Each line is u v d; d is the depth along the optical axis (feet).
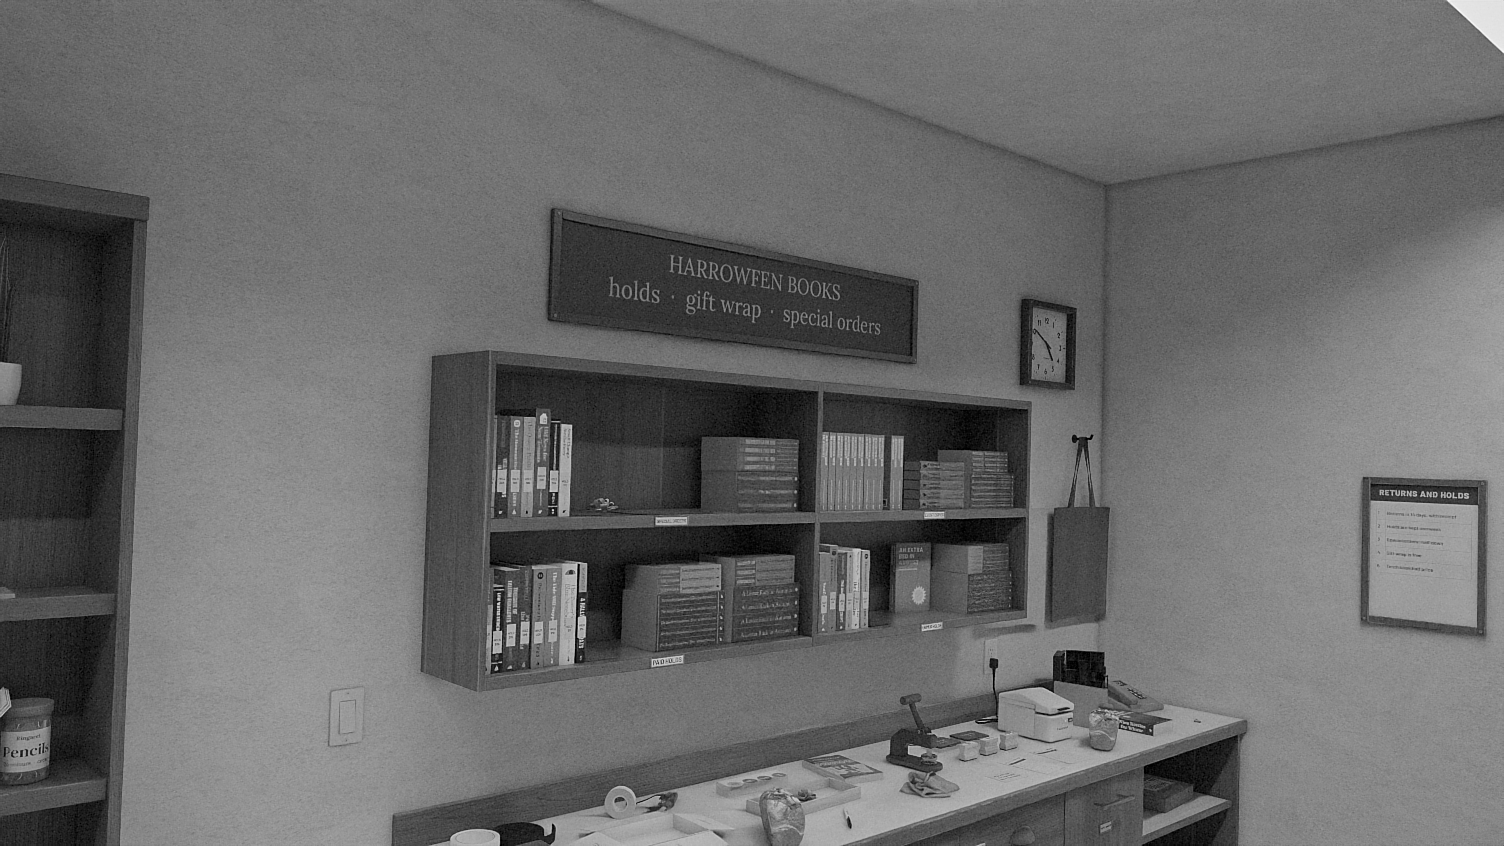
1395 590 11.487
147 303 6.716
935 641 11.811
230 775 7.034
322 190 7.429
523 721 8.455
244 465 7.092
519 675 7.493
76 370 6.387
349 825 7.549
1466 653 11.016
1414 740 11.325
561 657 7.850
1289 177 12.470
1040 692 11.634
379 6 7.696
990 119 11.563
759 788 9.352
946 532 11.886
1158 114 11.241
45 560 6.284
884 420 11.211
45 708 5.939
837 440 9.737
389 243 7.743
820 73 10.326
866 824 8.604
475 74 8.189
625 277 9.069
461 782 8.108
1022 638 12.892
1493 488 10.902
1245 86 10.347
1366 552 11.676
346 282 7.538
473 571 7.380
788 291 10.316
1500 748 10.774
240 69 7.078
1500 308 10.918
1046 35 9.253
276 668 7.225
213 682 6.966
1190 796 12.553
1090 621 13.884
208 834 6.946
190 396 6.878
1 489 6.144
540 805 8.479
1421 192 11.476
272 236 7.210
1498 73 9.827
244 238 7.093
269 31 7.199
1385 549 11.572
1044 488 13.199
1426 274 11.412
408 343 7.836
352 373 7.565
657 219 9.320
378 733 7.686
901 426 11.389
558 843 7.995
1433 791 11.181
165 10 6.784
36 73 6.332
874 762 10.368
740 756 9.855
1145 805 12.180
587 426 8.809
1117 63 9.850
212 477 6.963
